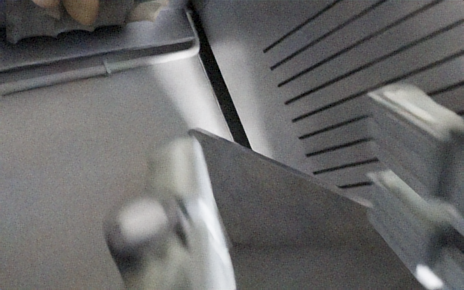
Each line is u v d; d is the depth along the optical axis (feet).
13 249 1.548
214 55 2.236
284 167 1.608
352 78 1.561
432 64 1.291
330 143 1.759
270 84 1.948
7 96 1.671
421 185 0.279
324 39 1.604
